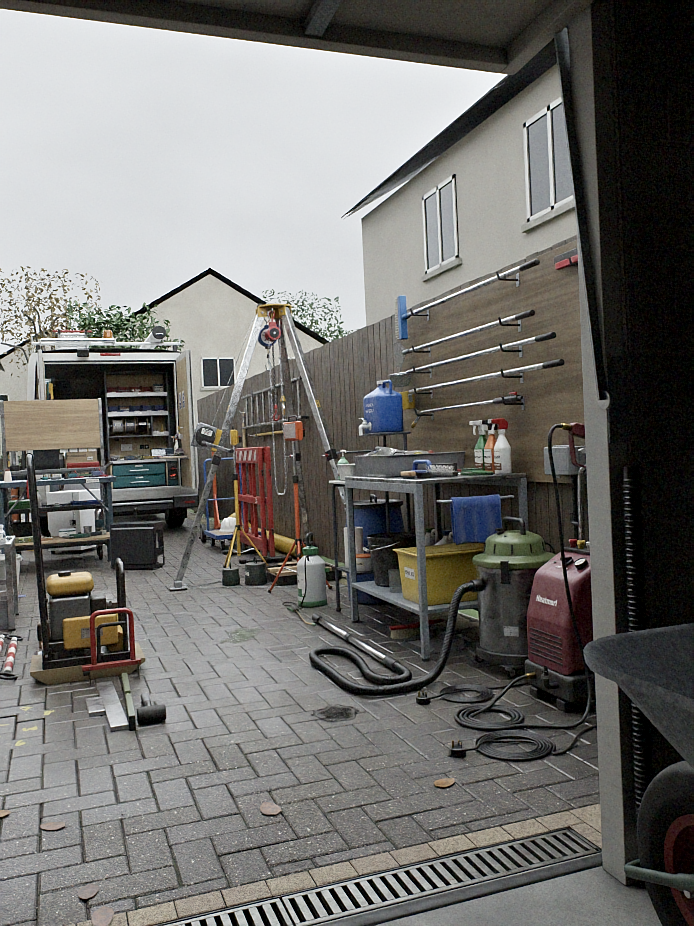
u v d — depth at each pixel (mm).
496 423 3709
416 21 1744
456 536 3489
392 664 3379
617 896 1656
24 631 4537
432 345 4415
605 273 1674
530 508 3764
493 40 1840
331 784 2276
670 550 1717
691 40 1740
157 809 2171
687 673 1273
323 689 3181
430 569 3621
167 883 1787
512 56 1853
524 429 3732
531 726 2643
